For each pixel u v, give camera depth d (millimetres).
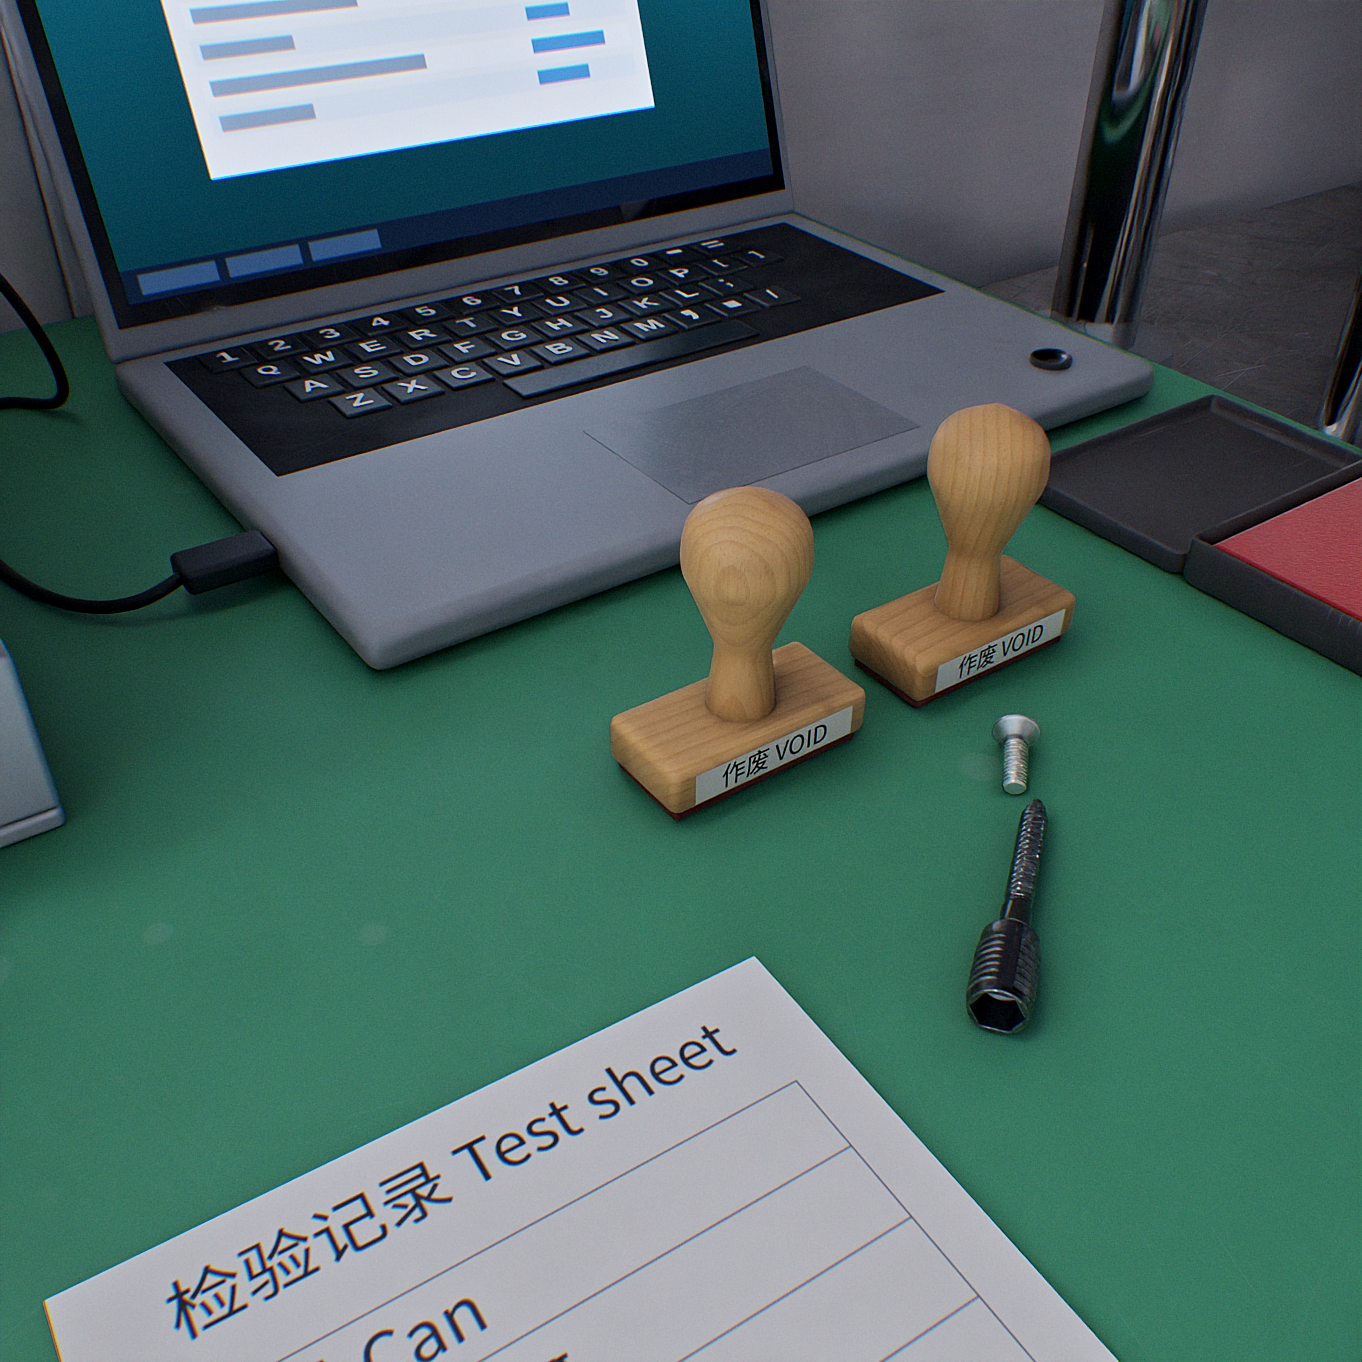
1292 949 308
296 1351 230
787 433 476
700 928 310
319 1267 242
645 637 403
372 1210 251
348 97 542
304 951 303
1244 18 984
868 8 786
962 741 366
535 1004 292
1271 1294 242
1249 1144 267
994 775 355
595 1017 289
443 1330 233
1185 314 831
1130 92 666
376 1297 238
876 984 298
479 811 341
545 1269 242
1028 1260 246
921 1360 230
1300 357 781
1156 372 563
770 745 342
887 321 561
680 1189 255
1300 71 1052
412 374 510
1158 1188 258
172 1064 278
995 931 294
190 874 322
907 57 821
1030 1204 255
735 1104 271
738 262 614
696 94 628
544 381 505
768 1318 236
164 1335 232
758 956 304
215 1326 233
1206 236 948
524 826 337
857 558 441
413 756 358
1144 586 430
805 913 314
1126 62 660
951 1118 270
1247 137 1054
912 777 354
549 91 588
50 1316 234
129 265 511
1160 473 485
